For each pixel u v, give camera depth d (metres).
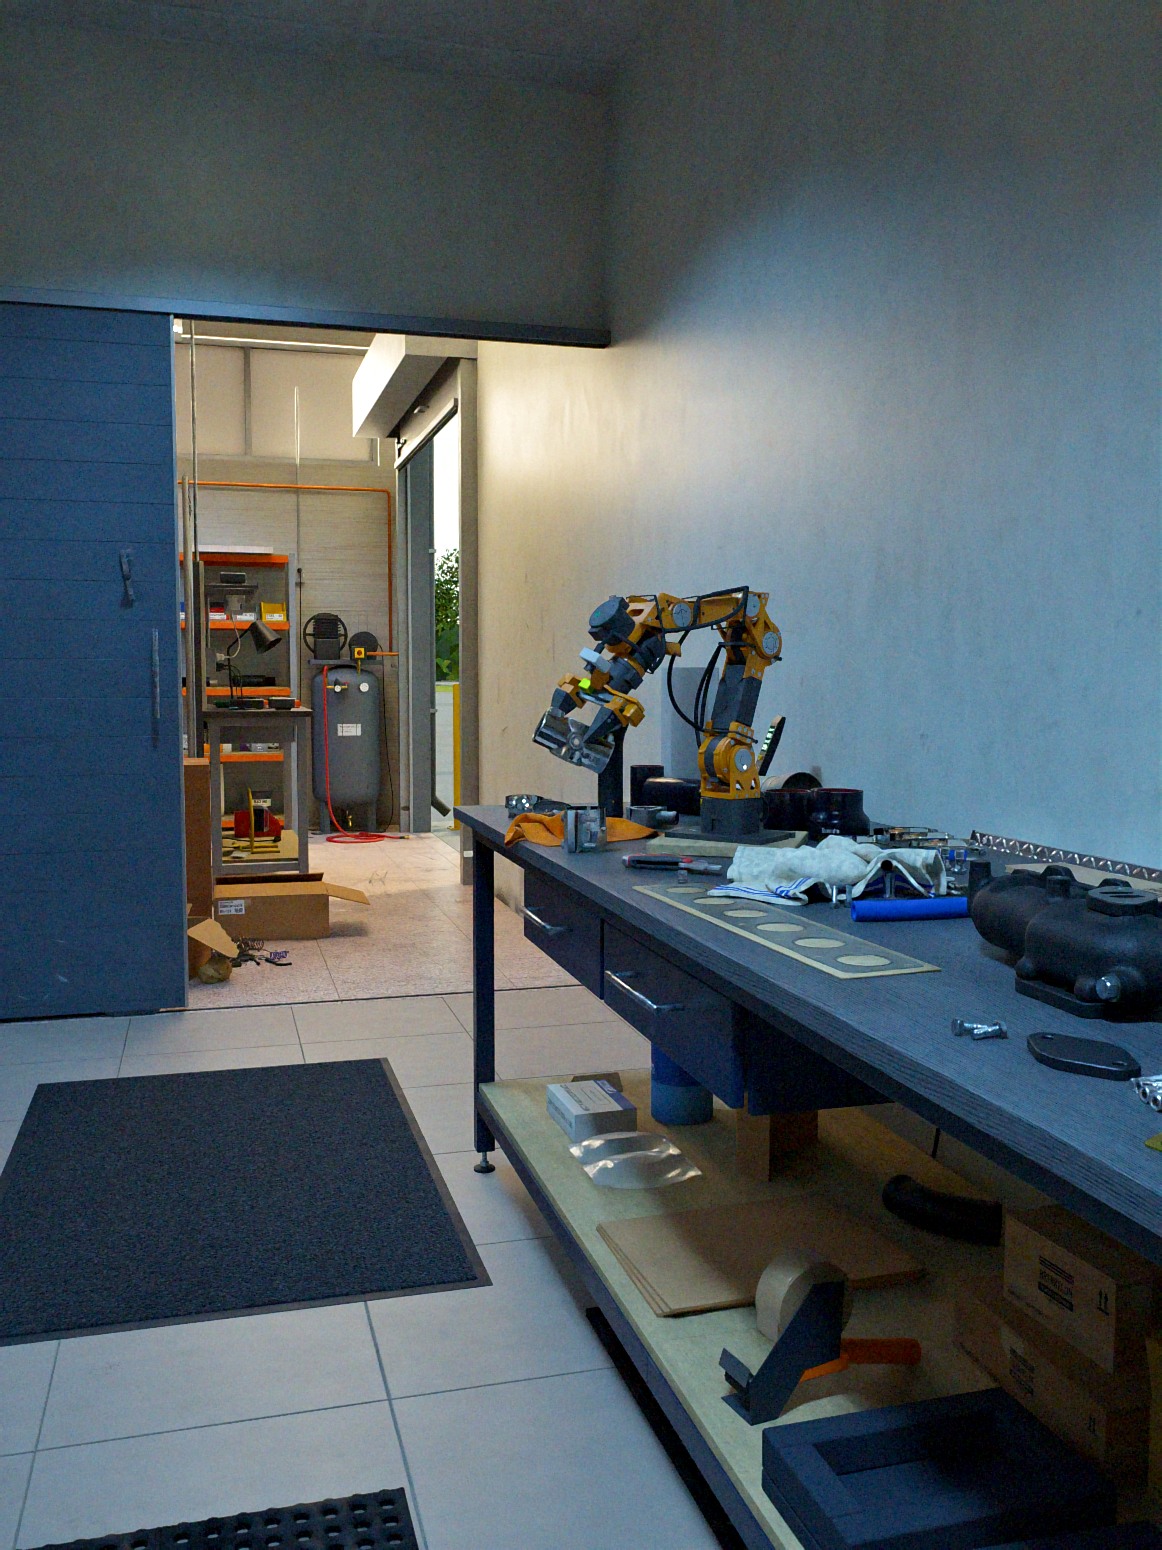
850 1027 1.099
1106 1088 0.929
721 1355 1.606
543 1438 1.882
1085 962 1.126
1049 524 2.148
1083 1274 1.547
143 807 4.142
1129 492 1.961
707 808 2.170
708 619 2.090
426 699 8.906
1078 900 1.212
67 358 3.983
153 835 4.156
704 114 3.569
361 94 4.215
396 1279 2.358
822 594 2.943
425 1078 3.545
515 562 5.844
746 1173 2.338
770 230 3.173
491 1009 2.854
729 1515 1.479
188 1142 3.043
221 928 4.800
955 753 2.432
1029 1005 1.161
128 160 4.045
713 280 3.530
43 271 4.006
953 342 2.412
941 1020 1.110
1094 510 2.039
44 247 4.001
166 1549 1.622
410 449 8.032
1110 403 1.998
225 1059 3.715
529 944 5.291
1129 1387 1.478
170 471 4.086
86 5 3.846
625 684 2.017
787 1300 1.577
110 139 4.027
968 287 2.361
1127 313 1.958
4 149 3.951
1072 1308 1.566
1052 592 2.144
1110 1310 1.505
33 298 3.934
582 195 4.431
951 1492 1.394
